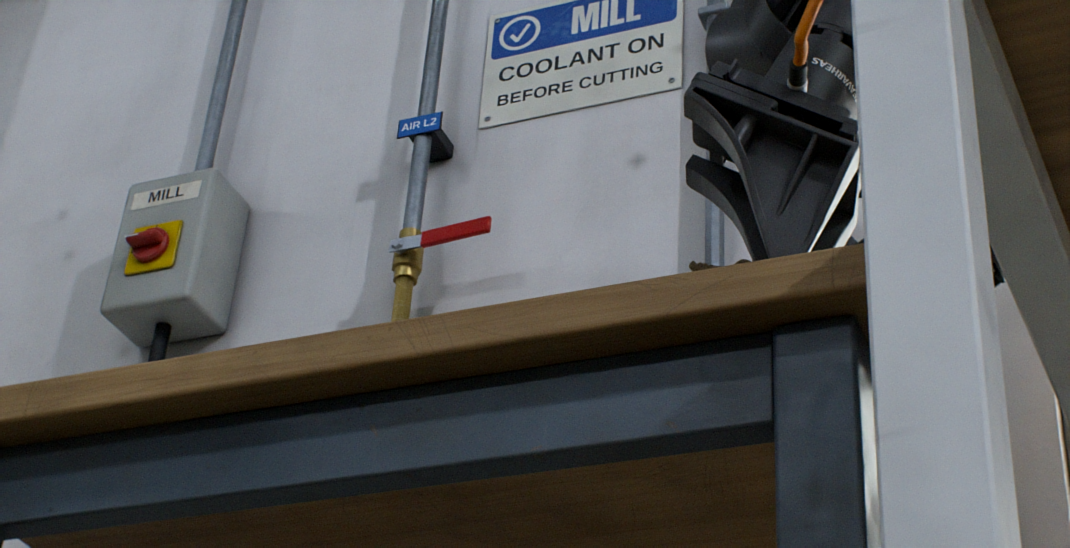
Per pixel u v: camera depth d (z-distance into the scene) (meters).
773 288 0.787
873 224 0.532
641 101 1.844
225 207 1.928
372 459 0.854
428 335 0.851
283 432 0.886
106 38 2.278
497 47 1.973
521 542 1.022
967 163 0.538
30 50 2.330
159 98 2.165
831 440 0.755
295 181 1.985
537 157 1.858
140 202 1.938
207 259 1.873
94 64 2.257
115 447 0.926
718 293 0.797
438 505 0.987
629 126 1.831
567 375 0.836
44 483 0.932
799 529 0.737
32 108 2.257
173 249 1.868
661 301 0.807
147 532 1.045
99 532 1.050
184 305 1.841
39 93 2.269
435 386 0.864
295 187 1.979
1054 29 0.691
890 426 0.492
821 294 0.778
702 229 1.717
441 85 1.979
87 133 2.183
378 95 2.011
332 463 0.862
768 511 0.965
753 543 1.002
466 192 1.870
